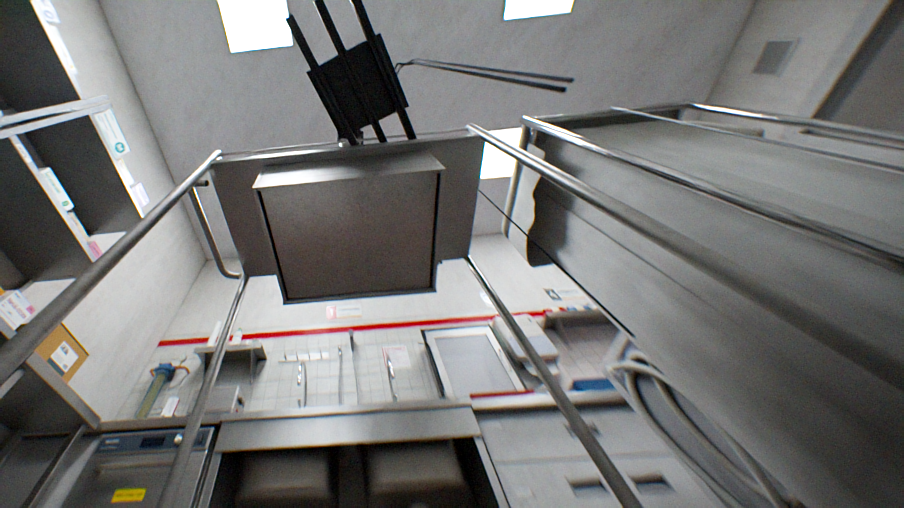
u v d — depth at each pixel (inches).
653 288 18.16
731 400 14.86
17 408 46.14
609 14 82.13
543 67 88.61
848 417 11.28
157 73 88.22
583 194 14.45
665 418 34.97
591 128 25.42
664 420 35.14
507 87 91.30
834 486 11.82
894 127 98.94
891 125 98.59
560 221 25.35
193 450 46.25
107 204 64.62
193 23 82.06
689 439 32.61
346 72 23.28
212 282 110.81
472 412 47.09
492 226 116.91
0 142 41.67
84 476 44.66
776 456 13.47
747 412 14.28
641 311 19.11
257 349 78.05
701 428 31.31
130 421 50.82
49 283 58.54
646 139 22.34
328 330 86.31
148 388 76.45
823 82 71.02
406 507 44.56
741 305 14.11
